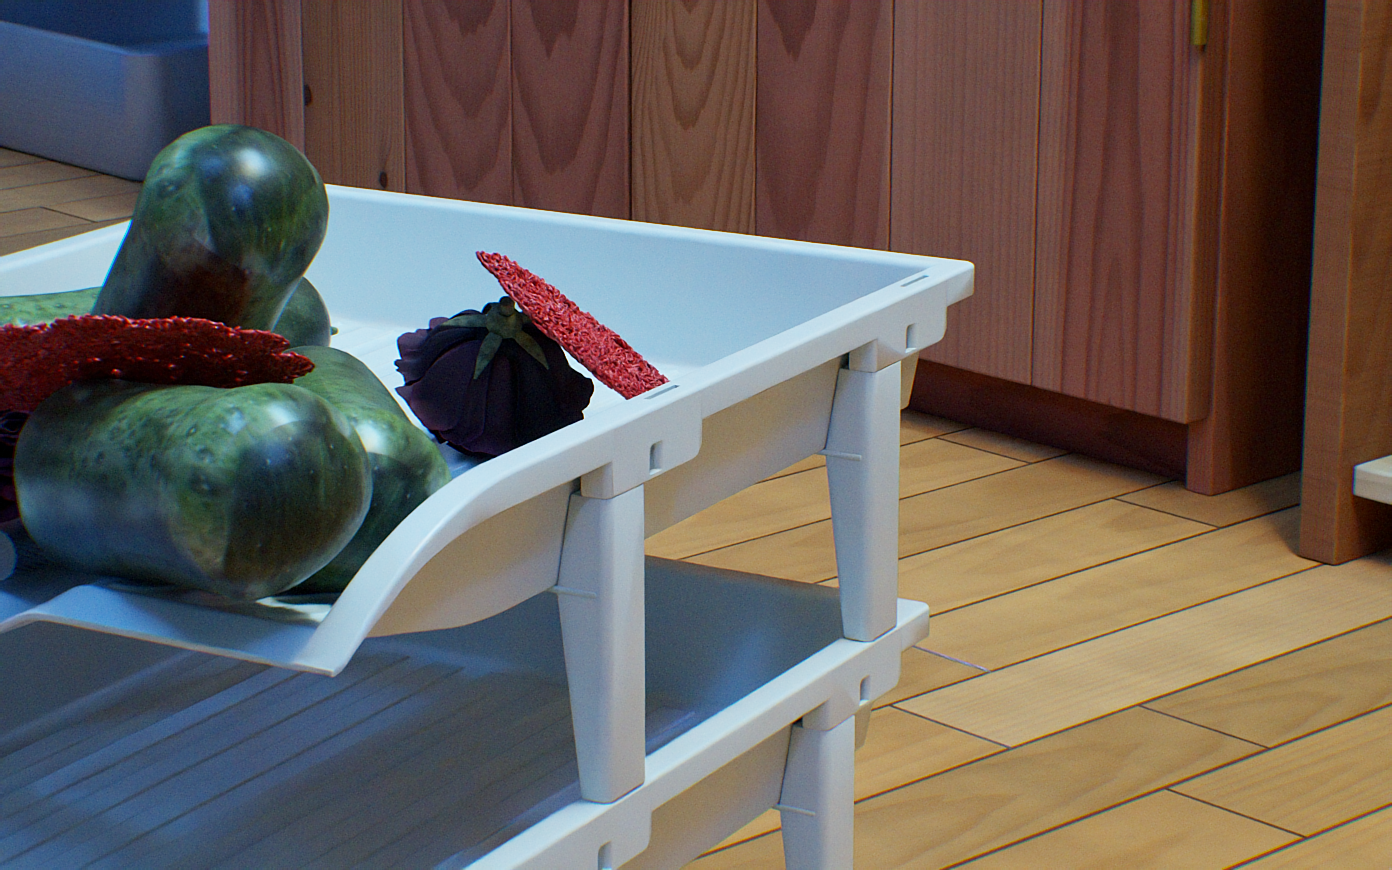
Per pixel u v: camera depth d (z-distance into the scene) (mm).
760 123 2097
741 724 1096
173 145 1011
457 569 965
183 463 895
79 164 2801
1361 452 1795
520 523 990
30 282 1207
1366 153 1750
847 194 2053
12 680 1220
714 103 2124
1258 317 1917
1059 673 1638
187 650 1302
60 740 1211
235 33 2476
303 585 974
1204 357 1894
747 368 1068
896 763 1524
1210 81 1853
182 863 1107
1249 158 1885
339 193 1322
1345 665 1651
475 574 975
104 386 976
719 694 1247
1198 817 1465
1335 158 1753
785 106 2079
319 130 2423
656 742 1213
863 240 2050
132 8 3183
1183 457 1944
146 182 1009
